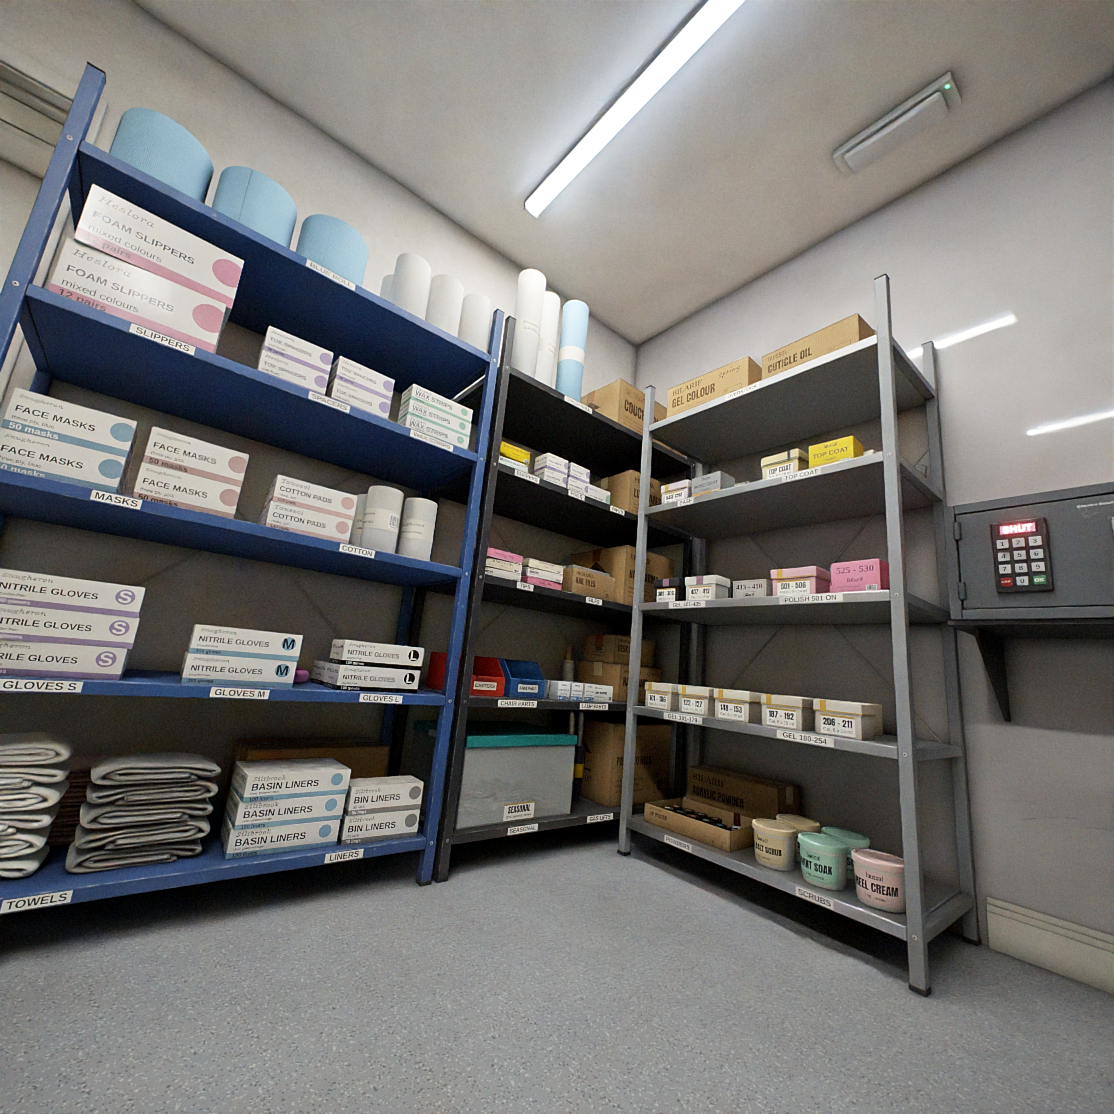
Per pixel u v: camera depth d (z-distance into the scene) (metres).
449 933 1.148
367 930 1.128
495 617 2.139
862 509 1.726
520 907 1.303
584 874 1.553
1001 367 1.573
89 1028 0.781
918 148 1.755
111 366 1.248
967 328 1.666
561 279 2.498
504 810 1.592
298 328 1.620
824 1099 0.778
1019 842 1.331
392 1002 0.903
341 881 1.353
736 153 1.829
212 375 1.245
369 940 1.090
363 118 1.829
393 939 1.102
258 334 1.676
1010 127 1.666
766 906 1.447
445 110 1.777
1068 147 1.556
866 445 1.837
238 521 1.191
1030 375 1.513
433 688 1.743
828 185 1.912
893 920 1.151
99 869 1.027
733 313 2.442
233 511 1.211
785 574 1.531
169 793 1.111
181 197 1.189
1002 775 1.382
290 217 1.403
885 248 1.933
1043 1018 1.039
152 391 1.358
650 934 1.228
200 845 1.146
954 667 1.482
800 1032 0.926
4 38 1.359
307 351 1.356
